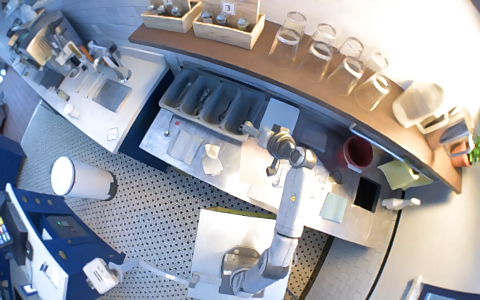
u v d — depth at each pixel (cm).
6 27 127.0
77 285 81.2
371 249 94.9
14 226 62.9
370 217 85.8
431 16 21.7
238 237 91.8
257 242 90.9
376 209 87.0
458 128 28.2
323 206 88.4
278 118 93.0
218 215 95.3
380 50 44.7
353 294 83.5
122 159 188.4
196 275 66.8
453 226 38.1
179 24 51.8
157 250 160.6
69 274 73.9
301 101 94.7
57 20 71.4
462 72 24.7
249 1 41.4
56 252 82.4
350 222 85.7
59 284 63.8
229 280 66.6
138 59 118.7
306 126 102.0
